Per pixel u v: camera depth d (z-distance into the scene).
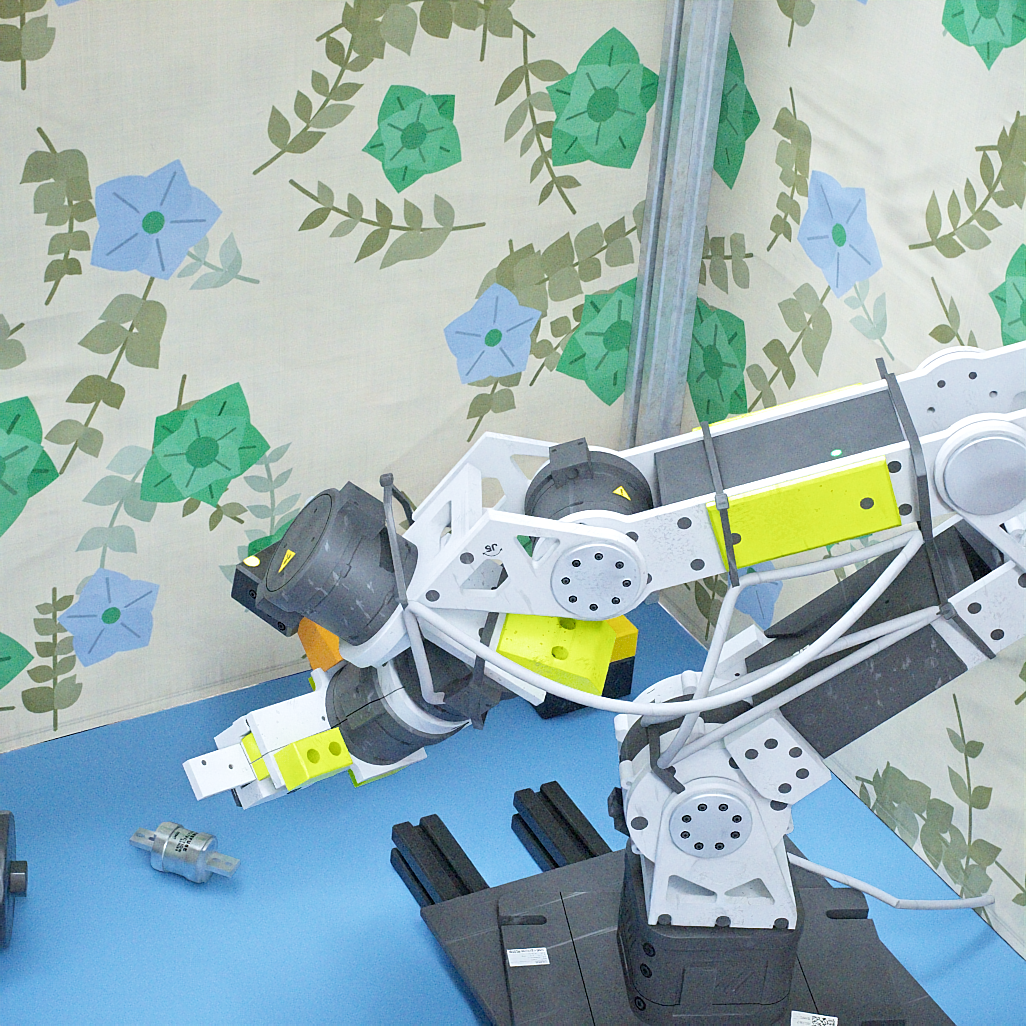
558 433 1.524
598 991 1.219
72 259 1.274
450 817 1.402
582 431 1.535
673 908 1.162
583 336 1.492
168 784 1.410
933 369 1.070
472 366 1.458
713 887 1.155
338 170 1.332
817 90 1.325
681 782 1.127
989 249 1.222
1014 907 1.329
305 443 1.422
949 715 1.344
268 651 1.493
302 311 1.370
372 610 1.070
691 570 1.058
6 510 1.336
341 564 1.060
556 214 1.430
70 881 1.331
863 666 1.086
